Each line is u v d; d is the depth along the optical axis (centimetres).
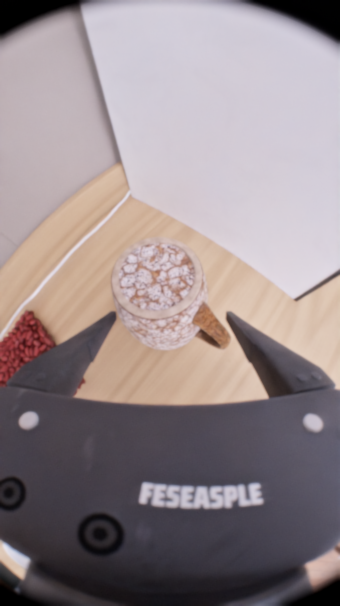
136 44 5.3
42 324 21.5
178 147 14.4
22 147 11.7
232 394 18.7
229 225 19.6
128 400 19.3
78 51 6.3
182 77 7.4
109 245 25.2
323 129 5.6
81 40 5.2
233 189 15.0
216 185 15.9
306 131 6.5
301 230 13.2
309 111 5.2
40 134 12.1
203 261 23.4
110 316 13.6
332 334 19.4
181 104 9.8
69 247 25.8
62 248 24.6
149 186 22.7
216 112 9.1
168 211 25.2
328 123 5.0
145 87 9.4
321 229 11.5
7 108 7.3
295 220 12.9
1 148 10.0
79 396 19.7
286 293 21.4
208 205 19.1
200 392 19.1
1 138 9.3
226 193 16.0
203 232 24.0
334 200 8.9
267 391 7.4
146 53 6.0
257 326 20.6
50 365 7.2
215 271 22.9
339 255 11.8
